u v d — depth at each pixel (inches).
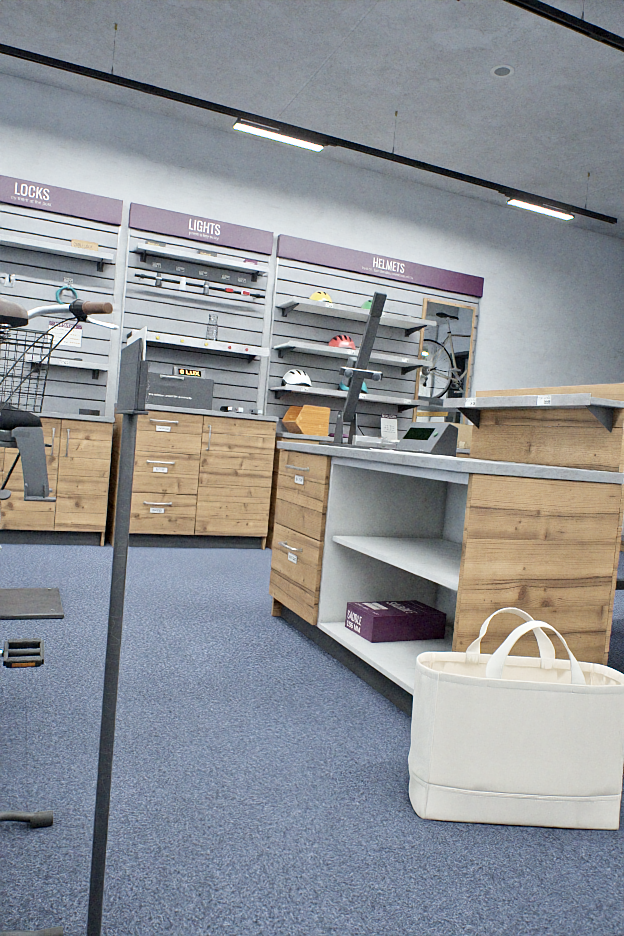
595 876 49.02
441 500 102.68
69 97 167.15
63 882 43.56
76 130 168.38
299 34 135.63
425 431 102.59
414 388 210.92
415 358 210.25
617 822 55.44
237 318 186.97
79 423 158.35
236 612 113.78
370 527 98.18
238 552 171.48
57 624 98.43
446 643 91.15
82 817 50.98
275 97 161.98
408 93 154.83
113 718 32.92
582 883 48.07
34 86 163.88
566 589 71.38
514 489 67.64
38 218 165.78
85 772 57.60
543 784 54.46
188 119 177.43
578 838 53.87
